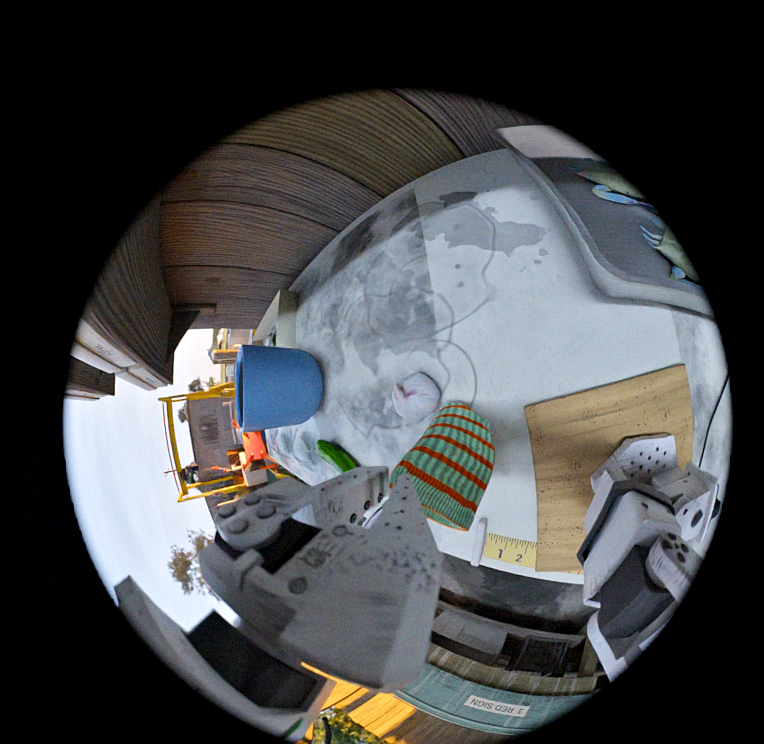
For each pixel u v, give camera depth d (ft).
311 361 1.094
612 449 0.330
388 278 0.786
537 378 0.490
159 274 0.425
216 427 11.646
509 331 0.520
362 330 0.938
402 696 1.595
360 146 0.290
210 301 1.324
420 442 0.433
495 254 0.475
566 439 0.426
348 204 0.758
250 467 4.661
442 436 0.446
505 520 0.598
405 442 0.854
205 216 0.343
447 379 0.689
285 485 0.207
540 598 2.550
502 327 0.531
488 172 0.324
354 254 0.913
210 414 11.211
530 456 0.531
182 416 91.674
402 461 0.366
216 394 9.450
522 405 0.533
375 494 0.329
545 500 0.474
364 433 1.024
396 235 0.709
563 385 0.440
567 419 0.420
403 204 0.635
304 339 1.380
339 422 1.164
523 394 0.526
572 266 0.323
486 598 3.464
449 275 0.604
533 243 0.377
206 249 0.636
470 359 0.622
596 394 0.353
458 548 0.737
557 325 0.417
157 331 0.738
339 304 1.041
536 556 0.489
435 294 0.658
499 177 0.312
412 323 0.746
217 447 11.703
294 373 0.981
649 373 0.223
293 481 0.218
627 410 0.290
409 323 0.755
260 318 2.204
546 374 0.470
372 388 0.942
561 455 0.439
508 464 0.582
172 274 0.603
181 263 0.578
